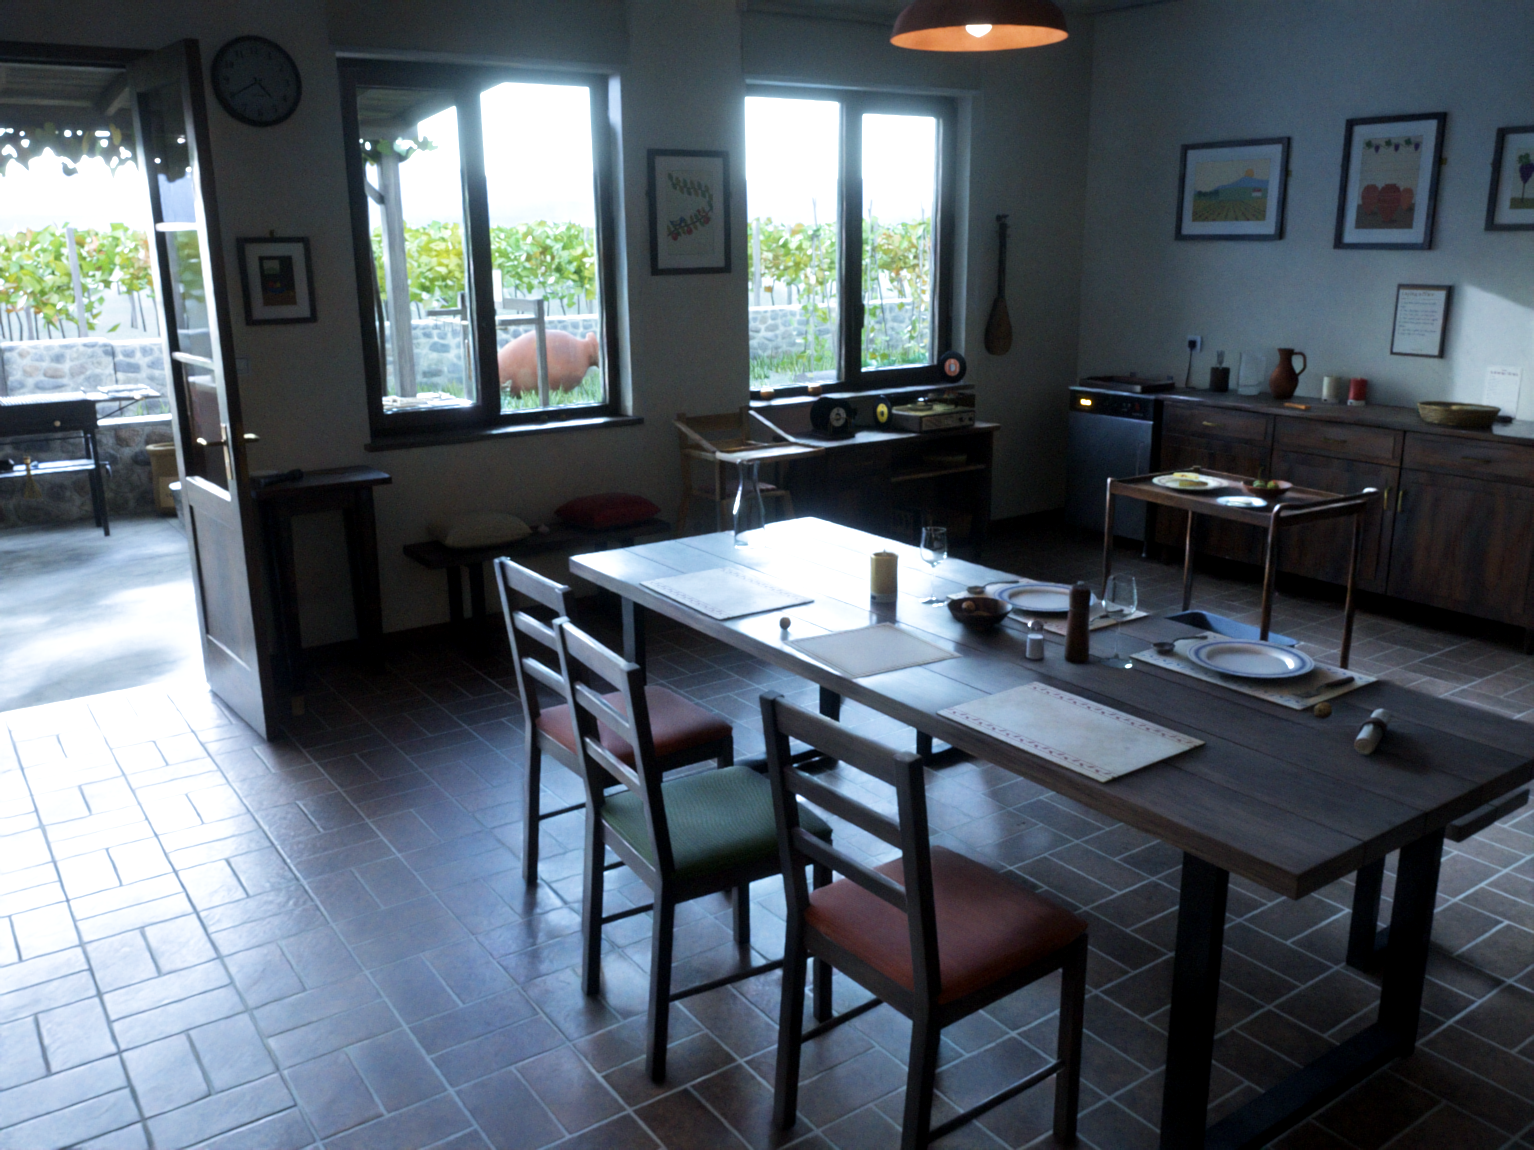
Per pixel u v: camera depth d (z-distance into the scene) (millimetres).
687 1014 2860
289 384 4922
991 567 6598
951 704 2593
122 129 7638
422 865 3547
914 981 2134
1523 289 5384
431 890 3411
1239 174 6376
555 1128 2499
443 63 5118
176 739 4452
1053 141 6963
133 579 6537
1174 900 3322
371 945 3150
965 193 6712
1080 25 6901
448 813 3863
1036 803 3890
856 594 3379
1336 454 5677
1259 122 6253
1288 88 6102
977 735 2435
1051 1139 2455
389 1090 2615
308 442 5009
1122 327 7127
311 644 5182
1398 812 2096
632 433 5834
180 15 4453
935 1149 2432
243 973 3035
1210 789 2189
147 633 5644
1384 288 5873
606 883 3439
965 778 4072
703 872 2570
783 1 5820
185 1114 2548
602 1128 2498
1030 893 2427
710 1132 2484
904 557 3755
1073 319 7340
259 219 4738
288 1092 2611
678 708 3383
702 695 4823
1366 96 5801
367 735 4471
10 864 3573
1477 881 3399
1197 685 2684
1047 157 6962
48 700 4839
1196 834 2041
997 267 6917
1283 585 6213
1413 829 2081
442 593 5463
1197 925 2159
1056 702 2583
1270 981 2960
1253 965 3025
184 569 6723
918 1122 2165
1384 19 5680
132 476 8046
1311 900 3314
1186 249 6708
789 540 3974
